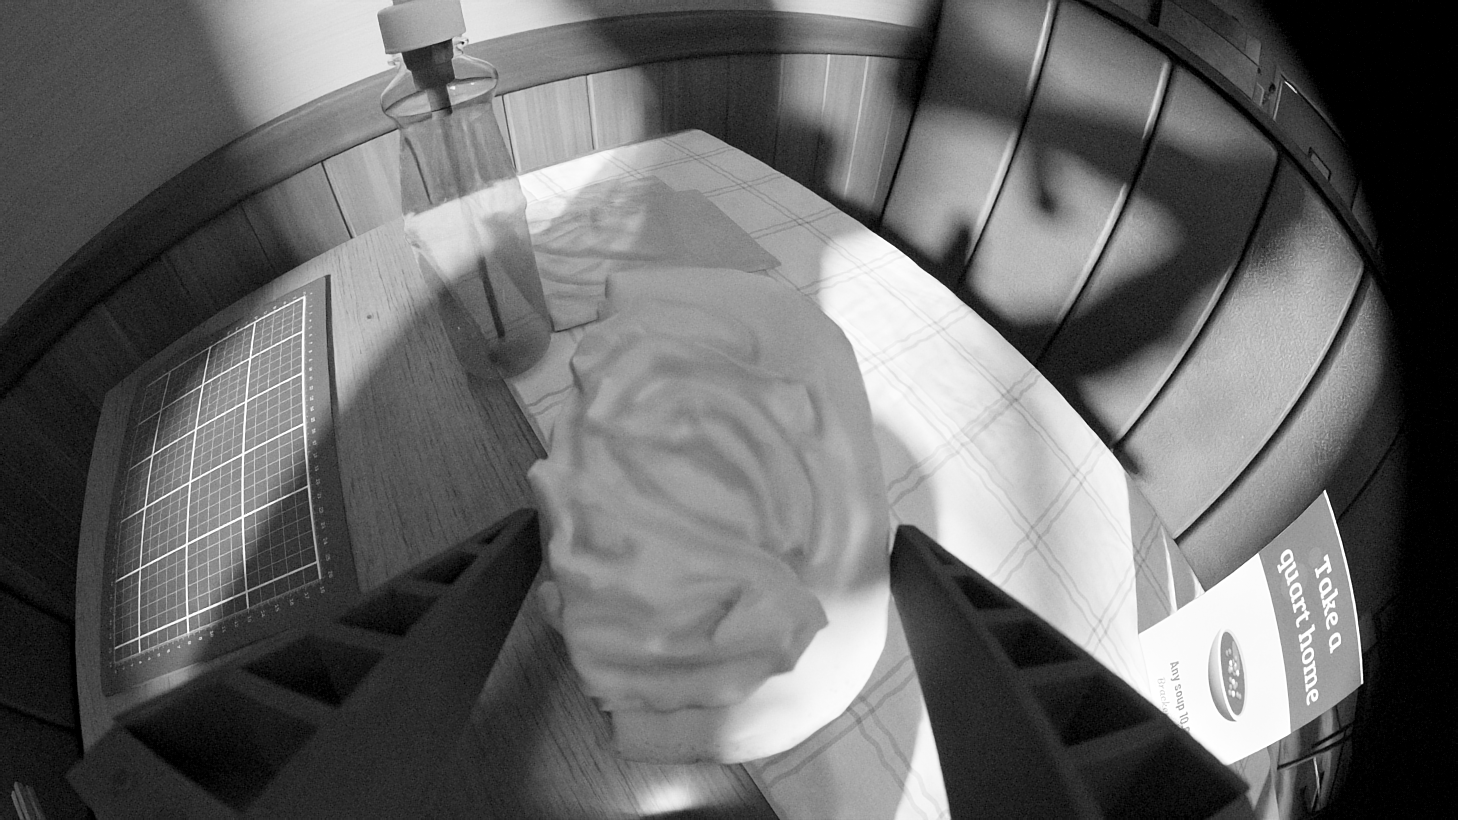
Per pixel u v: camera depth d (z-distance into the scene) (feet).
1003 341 0.974
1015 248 1.912
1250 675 0.266
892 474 0.814
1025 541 0.714
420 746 0.205
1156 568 0.625
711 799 0.572
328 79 1.044
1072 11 0.913
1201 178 0.789
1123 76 0.897
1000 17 1.271
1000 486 0.778
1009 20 1.241
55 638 1.426
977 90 1.647
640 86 1.521
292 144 1.100
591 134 1.601
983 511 0.757
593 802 0.581
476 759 0.619
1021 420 0.854
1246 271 0.739
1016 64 1.369
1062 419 0.842
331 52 0.985
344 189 1.322
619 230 1.228
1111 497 0.730
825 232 1.222
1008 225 1.892
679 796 0.578
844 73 1.780
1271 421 0.779
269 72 0.926
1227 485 1.085
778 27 1.451
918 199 2.321
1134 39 0.719
